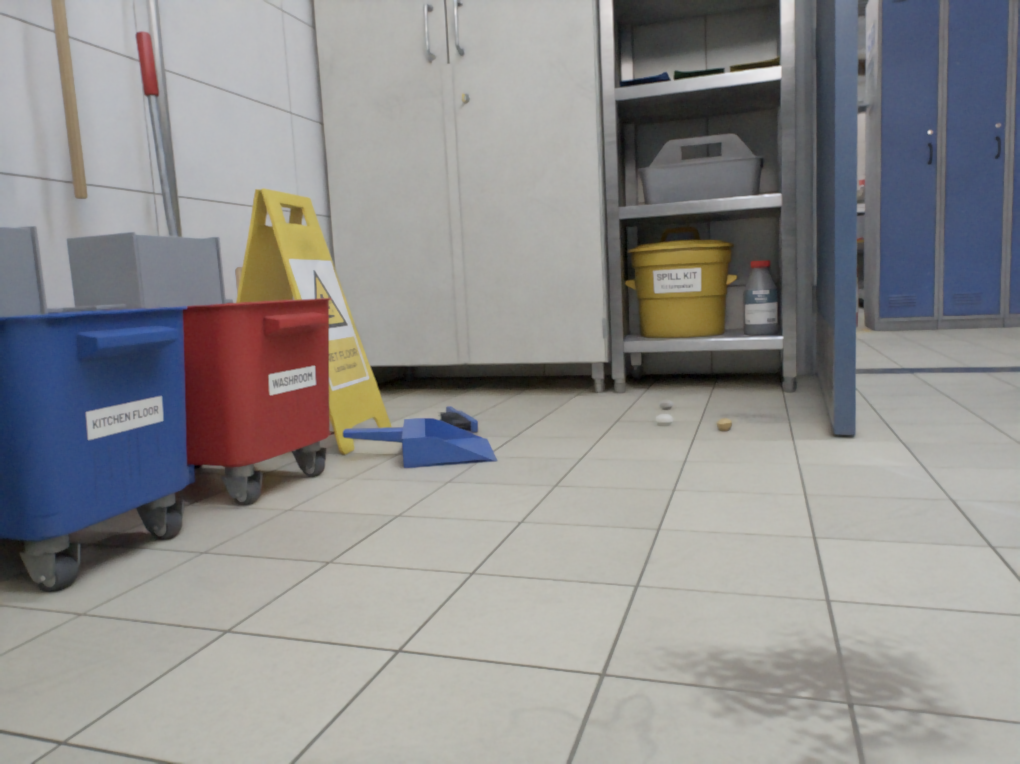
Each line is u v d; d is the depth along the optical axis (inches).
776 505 44.04
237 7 81.65
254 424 48.89
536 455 60.20
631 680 25.65
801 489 47.00
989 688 24.03
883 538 37.79
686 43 97.83
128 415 39.09
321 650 29.01
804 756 21.15
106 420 37.70
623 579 34.36
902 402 75.02
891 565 34.31
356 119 94.47
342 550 40.21
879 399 77.39
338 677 26.88
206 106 76.86
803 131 94.41
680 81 83.93
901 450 55.55
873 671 25.28
